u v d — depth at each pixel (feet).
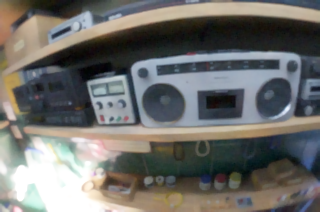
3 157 3.076
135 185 2.401
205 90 1.045
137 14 0.843
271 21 0.943
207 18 0.952
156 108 1.241
